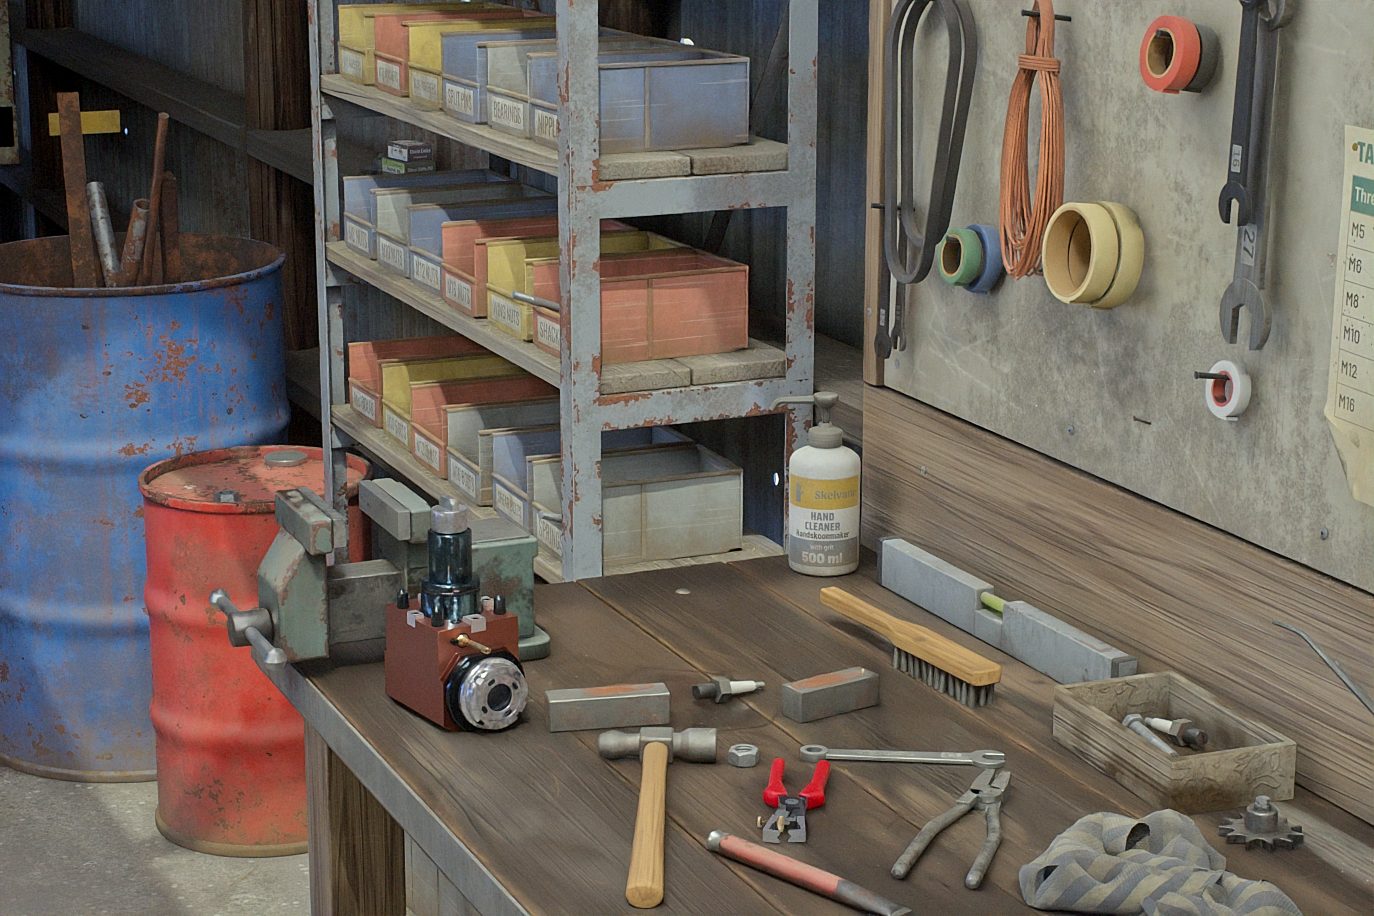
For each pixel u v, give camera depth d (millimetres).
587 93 2886
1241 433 2290
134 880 4263
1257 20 2152
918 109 2754
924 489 2816
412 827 2247
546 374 3043
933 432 2786
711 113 3020
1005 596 2682
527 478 3198
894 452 2870
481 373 3755
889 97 2726
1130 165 2405
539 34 3360
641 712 2396
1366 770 2171
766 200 3002
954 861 2100
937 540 2801
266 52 5296
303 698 2536
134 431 4534
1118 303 2402
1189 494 2371
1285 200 2200
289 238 5386
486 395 3606
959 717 2423
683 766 2303
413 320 4980
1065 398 2547
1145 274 2400
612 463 3208
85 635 4612
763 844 2135
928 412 2792
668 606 2748
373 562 2566
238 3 5883
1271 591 2266
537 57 3053
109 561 4581
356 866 2693
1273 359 2237
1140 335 2418
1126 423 2453
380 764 2317
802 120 2998
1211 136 2287
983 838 2146
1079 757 2325
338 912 2696
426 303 3421
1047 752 2337
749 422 3662
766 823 2159
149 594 4350
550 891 2043
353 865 2691
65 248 4974
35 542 4597
